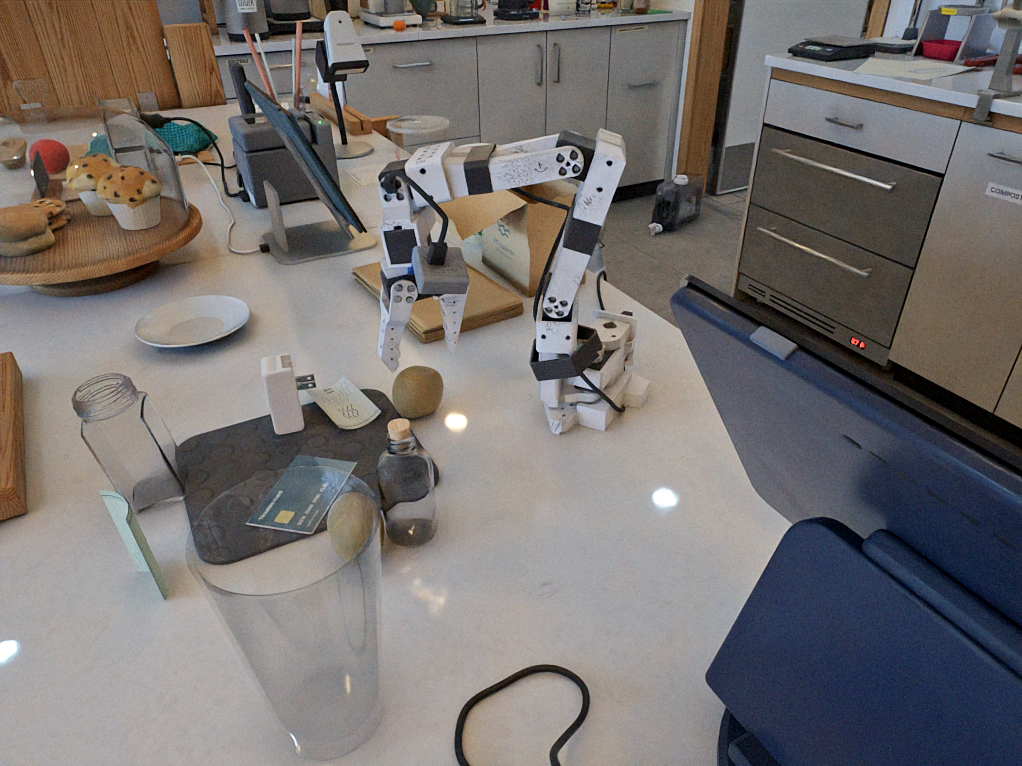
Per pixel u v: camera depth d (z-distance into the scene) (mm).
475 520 557
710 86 3655
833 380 273
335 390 700
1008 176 1870
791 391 300
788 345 289
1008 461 227
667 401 693
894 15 2642
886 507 305
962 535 264
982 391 2089
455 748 401
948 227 2046
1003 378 2025
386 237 558
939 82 2014
